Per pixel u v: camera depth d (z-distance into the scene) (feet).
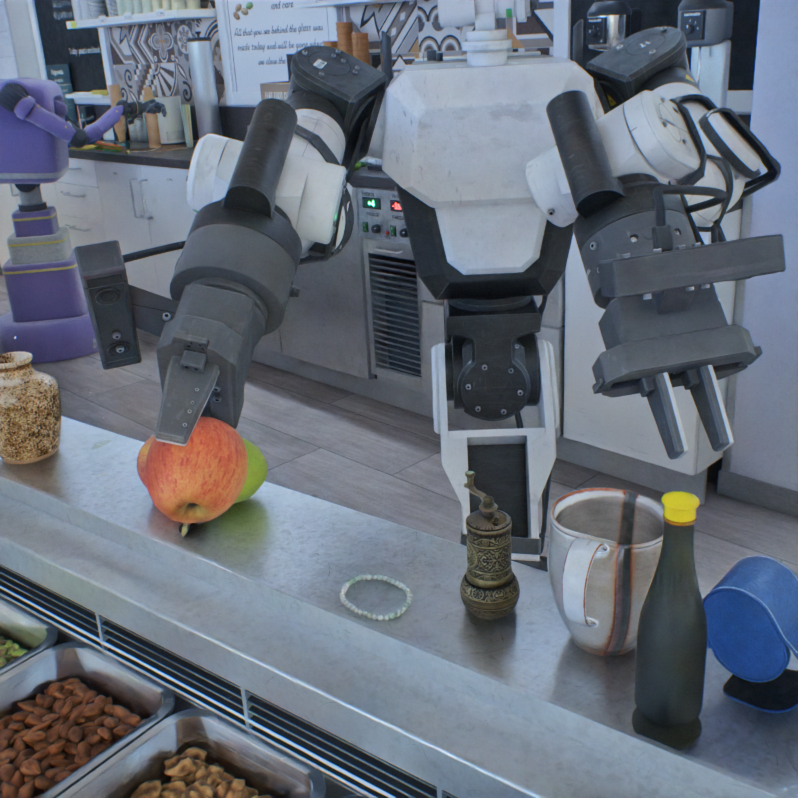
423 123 3.704
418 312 10.937
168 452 1.965
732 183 3.001
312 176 2.415
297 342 12.758
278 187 2.375
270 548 2.831
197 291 2.136
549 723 2.007
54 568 2.799
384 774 2.170
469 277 4.011
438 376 4.347
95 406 12.706
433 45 11.855
